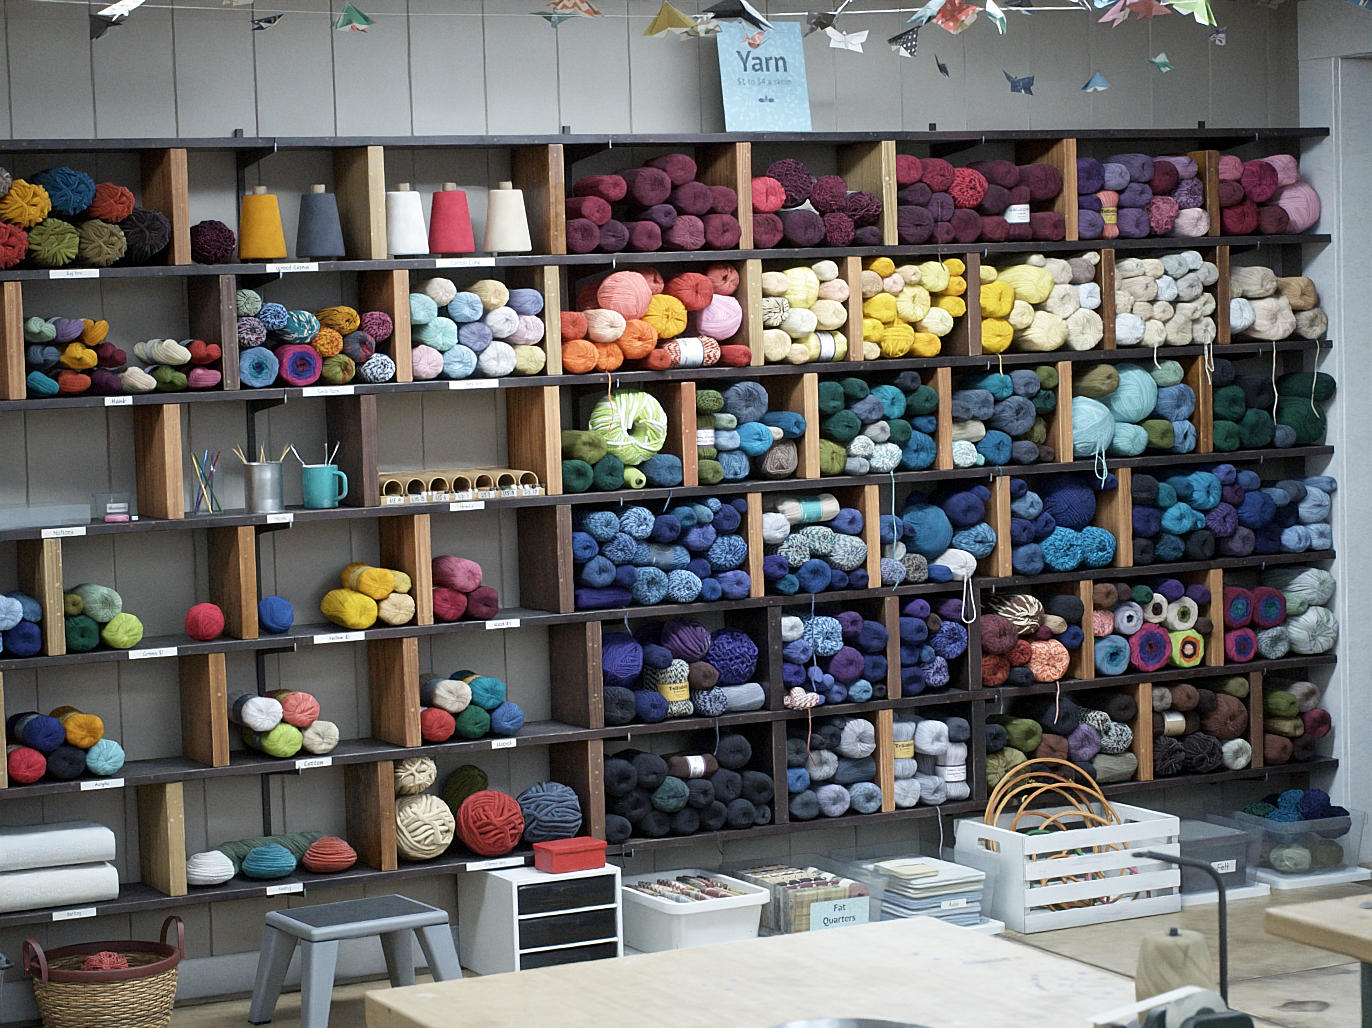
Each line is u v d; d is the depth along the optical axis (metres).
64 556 7.180
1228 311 8.285
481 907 7.488
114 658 6.998
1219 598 8.321
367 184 7.214
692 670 7.654
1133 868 8.042
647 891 7.628
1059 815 8.097
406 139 7.236
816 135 7.708
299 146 7.125
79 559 7.196
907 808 7.951
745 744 7.716
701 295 7.599
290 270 7.129
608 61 7.714
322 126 7.398
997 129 8.217
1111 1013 2.739
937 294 7.973
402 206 7.274
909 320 7.882
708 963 3.309
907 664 7.910
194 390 7.159
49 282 7.131
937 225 7.876
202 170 7.275
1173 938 2.925
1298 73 8.529
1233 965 7.377
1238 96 8.549
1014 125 8.239
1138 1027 2.946
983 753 8.024
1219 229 8.265
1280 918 2.687
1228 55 8.527
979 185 7.907
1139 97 8.407
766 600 7.717
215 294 7.091
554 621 7.468
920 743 7.946
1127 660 8.206
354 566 7.382
